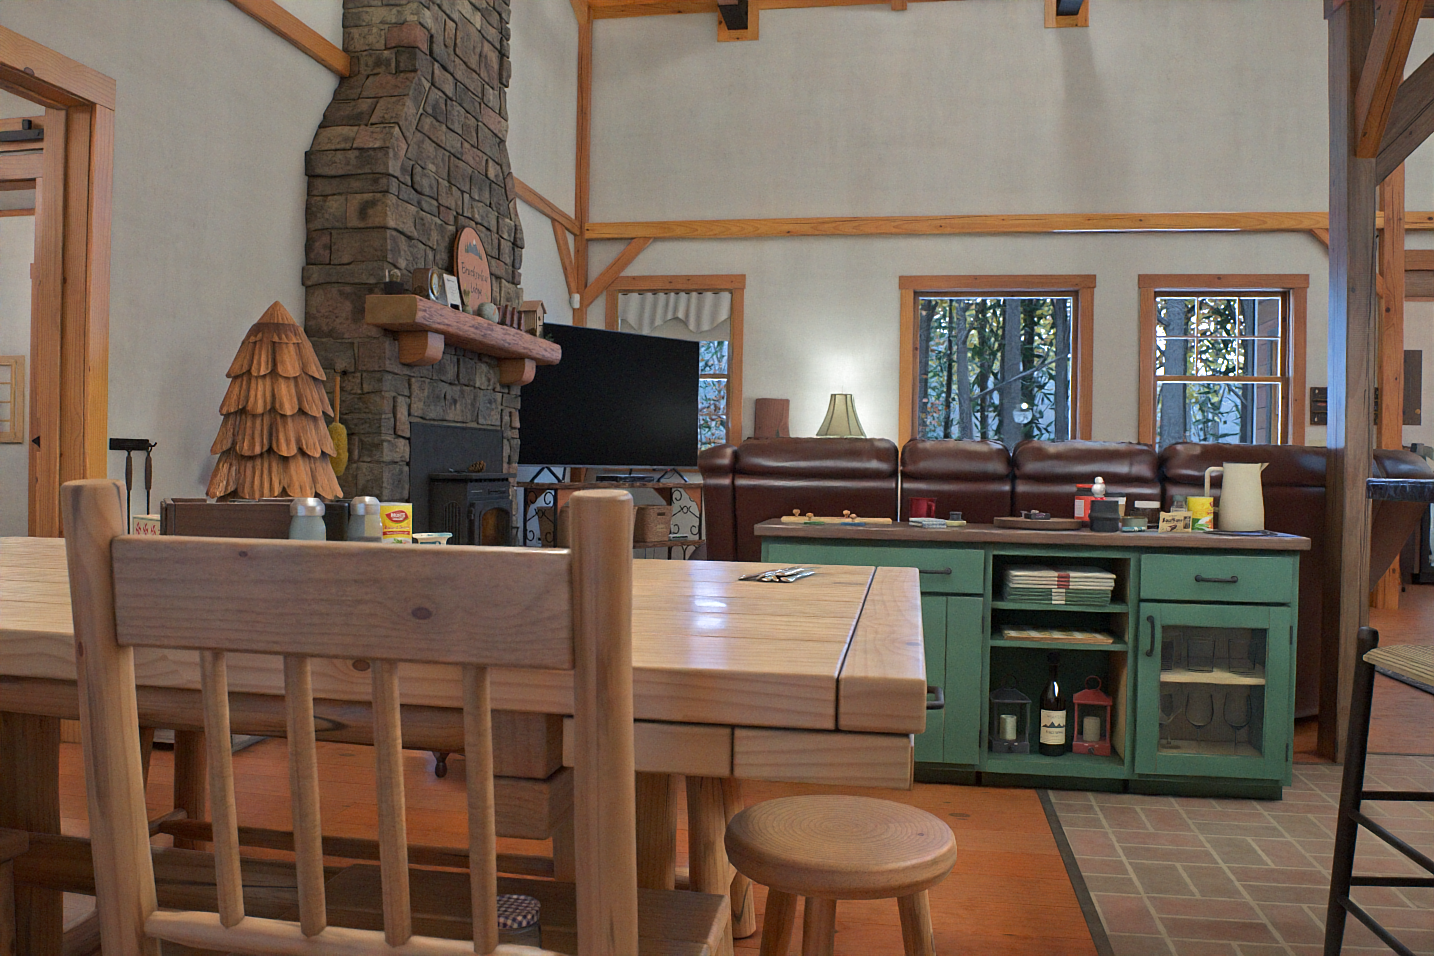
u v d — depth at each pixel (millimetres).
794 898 1571
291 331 3951
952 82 8189
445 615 782
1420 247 7622
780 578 1672
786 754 952
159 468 3875
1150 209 7949
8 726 1779
